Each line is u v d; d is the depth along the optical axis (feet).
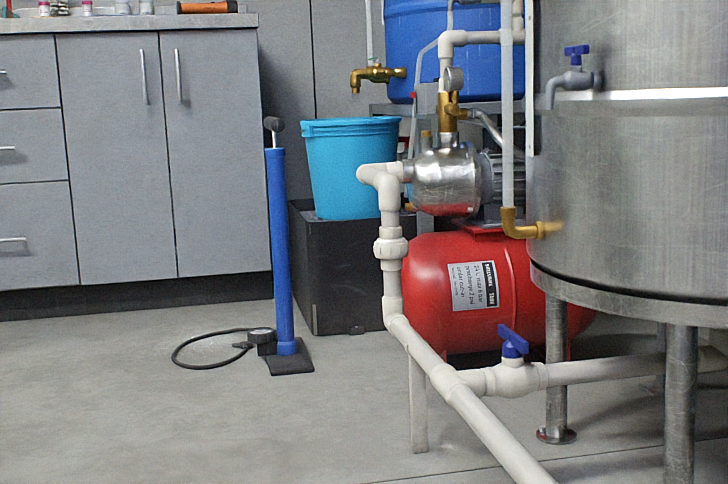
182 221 7.881
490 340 5.728
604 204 3.483
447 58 5.639
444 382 3.887
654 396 5.374
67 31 7.345
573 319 5.750
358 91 7.138
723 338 4.140
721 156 3.154
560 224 3.734
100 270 7.811
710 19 3.087
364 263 6.960
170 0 9.148
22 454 4.881
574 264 3.674
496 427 3.322
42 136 7.512
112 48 7.501
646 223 3.355
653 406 5.215
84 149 7.601
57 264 7.726
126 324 7.642
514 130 5.722
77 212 7.682
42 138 7.515
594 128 3.472
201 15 7.538
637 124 3.314
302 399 5.581
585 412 5.165
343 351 6.582
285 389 5.784
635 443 4.693
